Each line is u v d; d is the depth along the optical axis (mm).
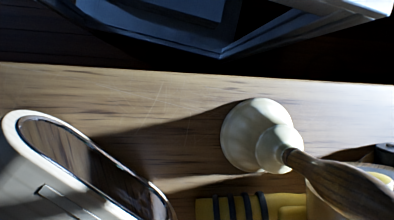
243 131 215
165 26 776
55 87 206
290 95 246
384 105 267
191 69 957
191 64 954
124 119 220
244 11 964
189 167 237
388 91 266
